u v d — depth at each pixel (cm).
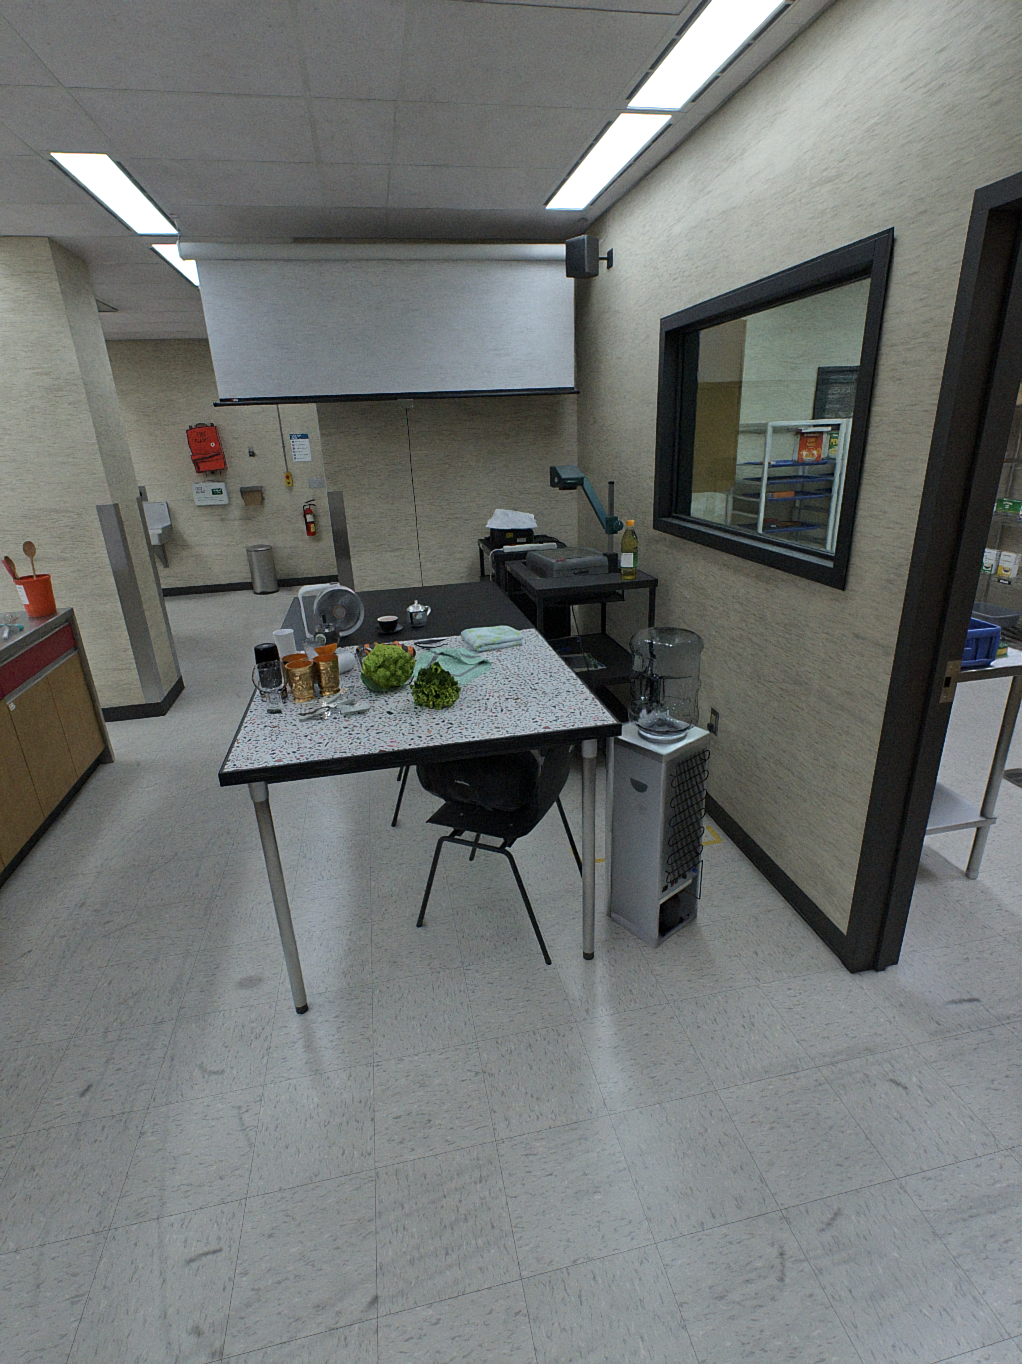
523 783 223.3
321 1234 152.8
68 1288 145.0
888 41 165.3
